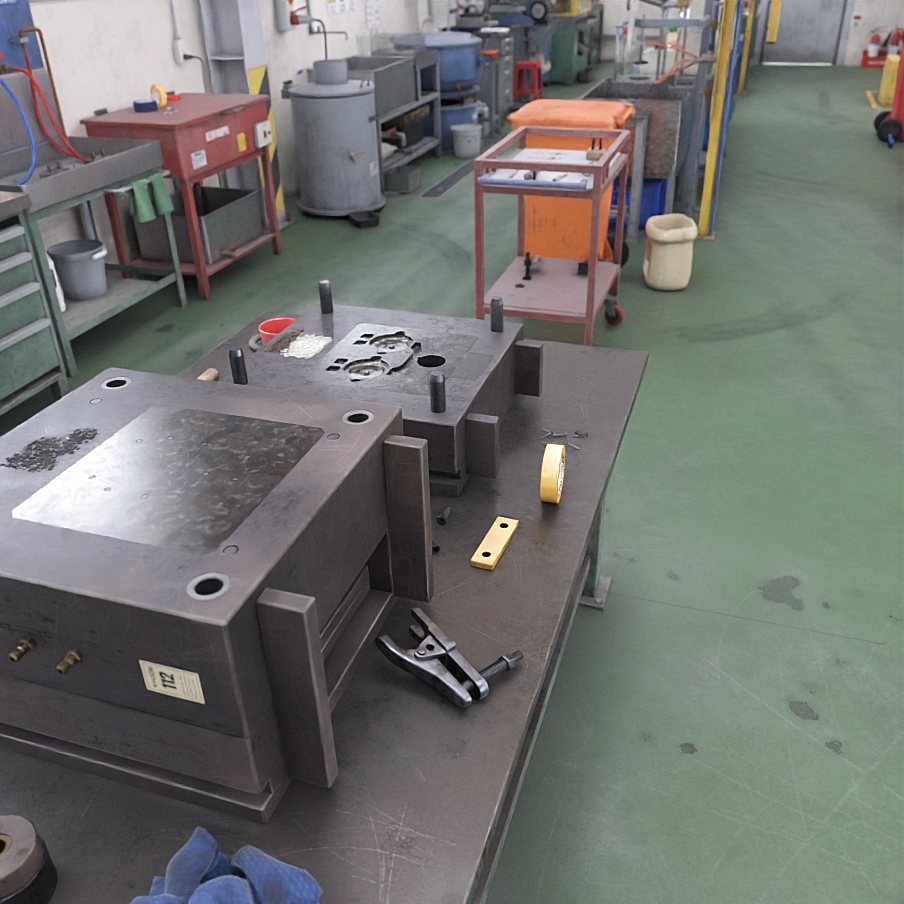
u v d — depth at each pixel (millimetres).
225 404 1313
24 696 1076
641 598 2488
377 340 1929
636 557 2653
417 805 1069
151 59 4867
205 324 4359
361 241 5517
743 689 2180
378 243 5473
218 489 1108
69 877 995
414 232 5664
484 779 1100
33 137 4121
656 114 5168
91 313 3970
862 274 4799
